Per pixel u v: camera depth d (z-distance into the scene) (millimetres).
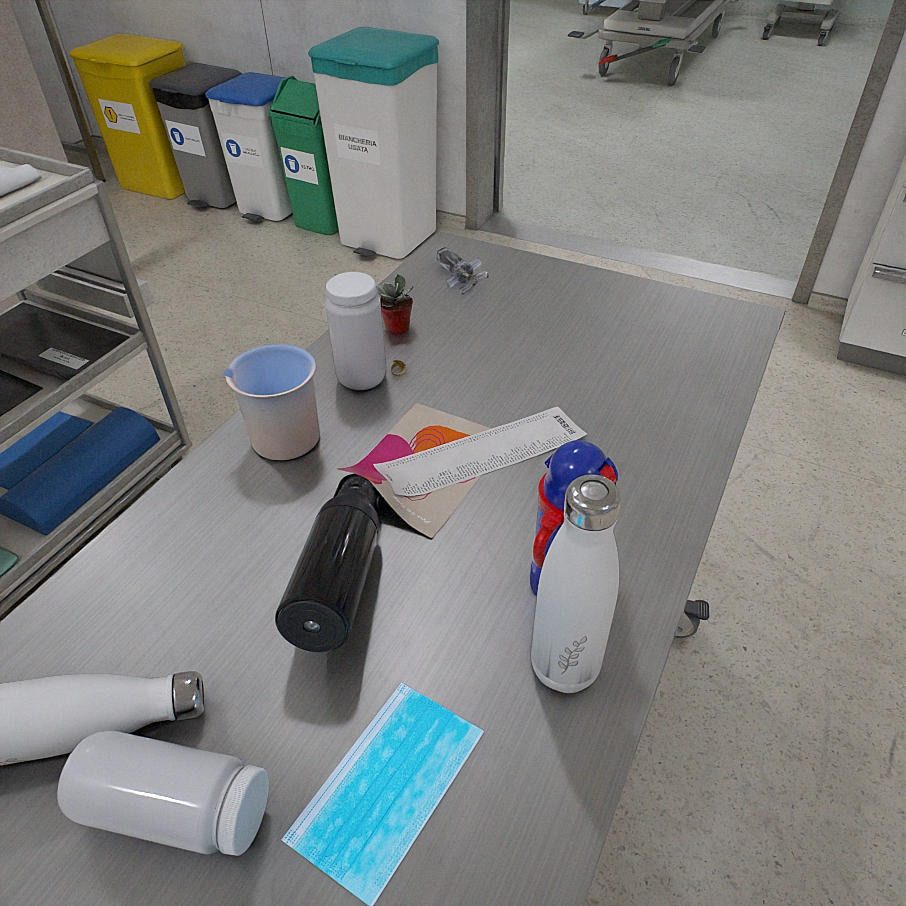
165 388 1987
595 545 594
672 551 864
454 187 3319
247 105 3096
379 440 1007
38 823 647
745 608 1886
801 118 4413
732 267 3138
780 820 1510
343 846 630
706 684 1732
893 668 1759
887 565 1982
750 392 1077
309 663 760
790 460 2279
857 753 1610
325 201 3256
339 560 745
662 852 1468
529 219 3477
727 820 1511
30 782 674
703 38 5671
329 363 1136
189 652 770
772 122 4369
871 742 1628
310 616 703
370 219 3115
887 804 1532
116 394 2540
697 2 5399
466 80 2985
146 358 2691
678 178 3801
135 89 3299
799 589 1927
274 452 965
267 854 628
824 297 2880
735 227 3403
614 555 614
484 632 785
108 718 667
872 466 2258
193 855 628
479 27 2835
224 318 2880
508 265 1351
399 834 637
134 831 598
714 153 4036
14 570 1742
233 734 705
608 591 626
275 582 835
